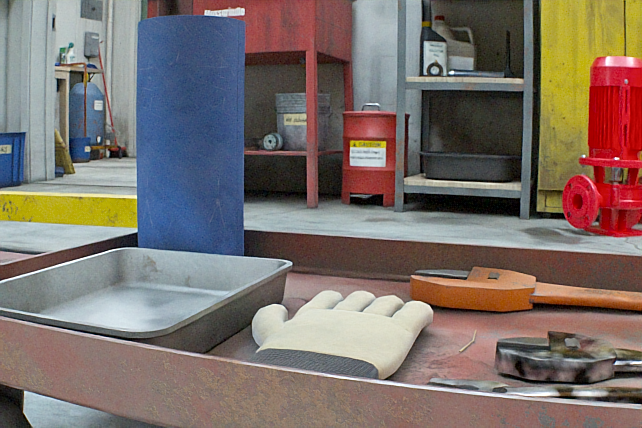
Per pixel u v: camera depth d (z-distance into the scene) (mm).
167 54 677
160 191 698
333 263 782
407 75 2939
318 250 787
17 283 540
